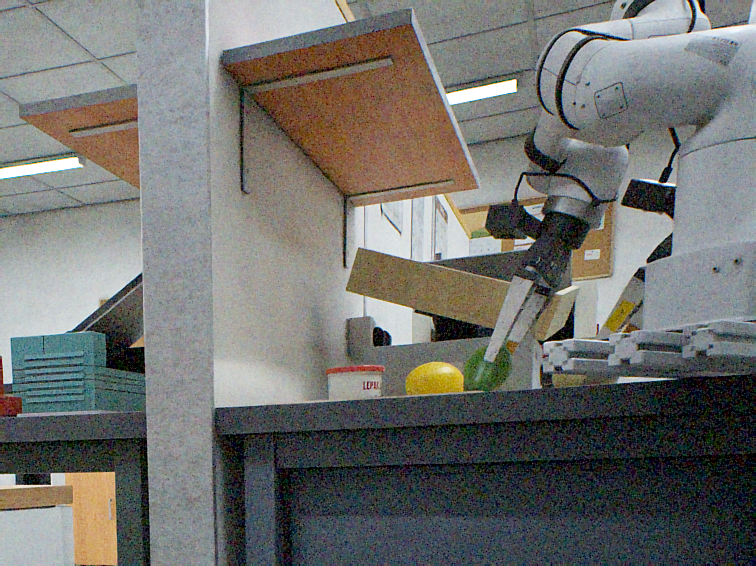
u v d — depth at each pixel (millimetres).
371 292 1845
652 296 1071
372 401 1333
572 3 4486
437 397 1301
